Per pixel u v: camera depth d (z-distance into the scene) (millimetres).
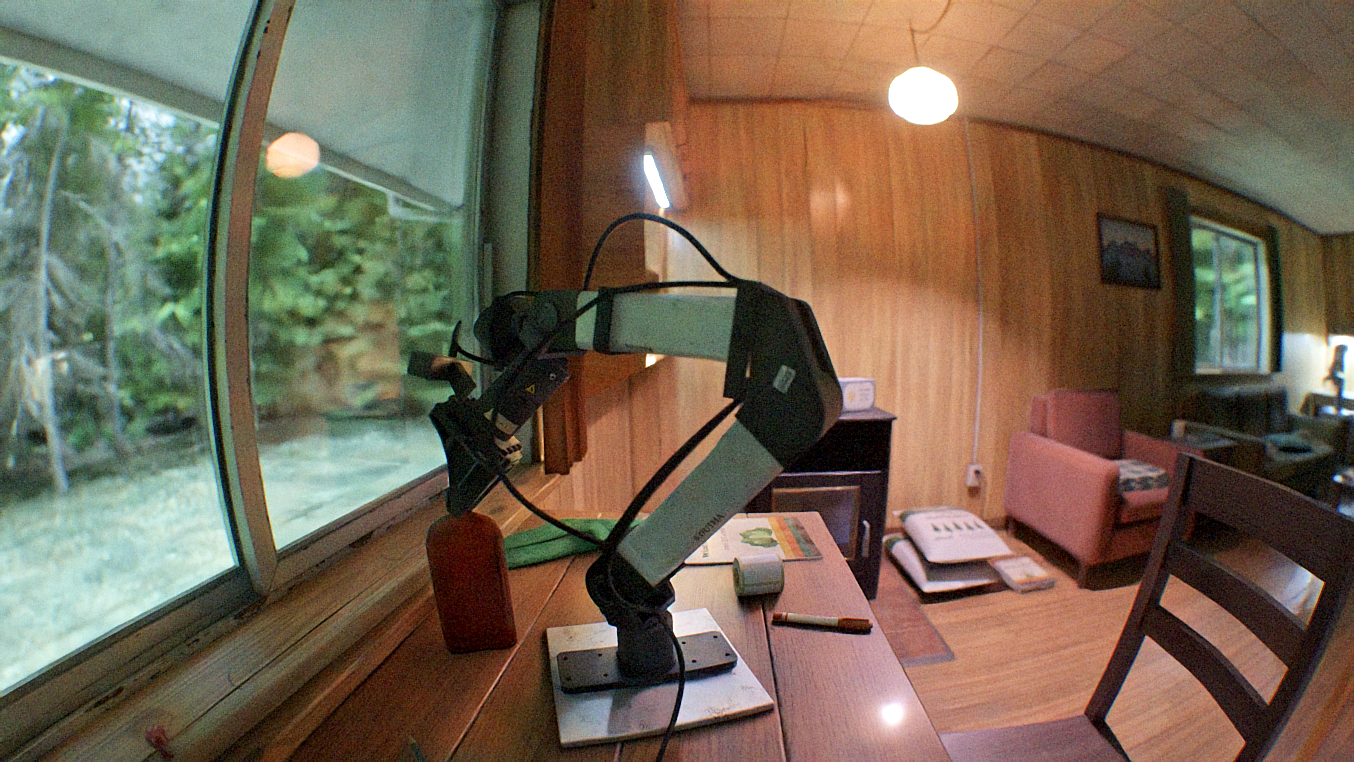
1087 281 2341
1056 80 1677
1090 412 2098
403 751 349
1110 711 932
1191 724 698
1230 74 976
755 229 2467
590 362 1443
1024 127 2270
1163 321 2307
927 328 2449
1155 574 519
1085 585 1699
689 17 1641
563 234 1111
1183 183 2185
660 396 2577
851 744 381
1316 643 154
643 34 1339
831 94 2277
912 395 2486
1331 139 776
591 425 1772
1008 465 2392
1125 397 2379
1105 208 2283
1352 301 1592
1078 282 2348
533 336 490
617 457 2247
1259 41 663
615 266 1413
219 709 226
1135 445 1986
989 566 1894
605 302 459
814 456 1841
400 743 359
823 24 1636
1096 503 1614
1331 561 172
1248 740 196
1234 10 627
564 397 1088
